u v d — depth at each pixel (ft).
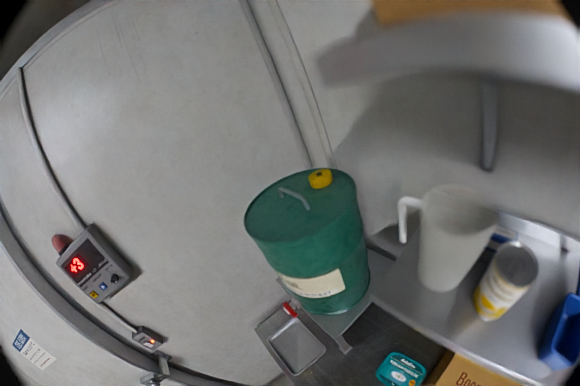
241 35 1.589
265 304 2.749
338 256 1.281
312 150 2.388
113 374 1.112
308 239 1.120
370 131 1.533
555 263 0.371
